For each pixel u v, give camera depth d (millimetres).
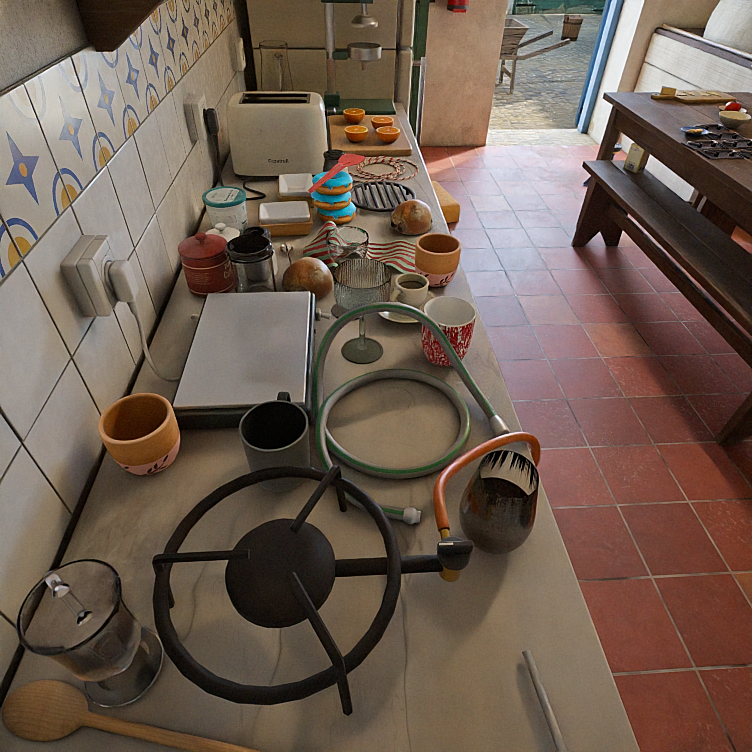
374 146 1587
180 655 442
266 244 934
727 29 3235
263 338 827
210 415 718
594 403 2066
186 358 801
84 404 673
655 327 2453
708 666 1348
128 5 701
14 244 541
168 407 661
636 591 1494
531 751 467
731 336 1994
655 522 1665
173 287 1070
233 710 487
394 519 642
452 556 509
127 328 813
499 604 565
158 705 489
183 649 448
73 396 647
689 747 1216
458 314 865
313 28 1859
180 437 735
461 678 510
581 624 551
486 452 691
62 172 635
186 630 540
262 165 1394
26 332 554
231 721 480
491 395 809
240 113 1311
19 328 542
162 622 462
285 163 1395
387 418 769
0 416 508
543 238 3106
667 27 3709
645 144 2494
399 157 1581
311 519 640
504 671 515
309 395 745
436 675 512
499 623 550
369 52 1771
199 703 491
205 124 1197
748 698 1294
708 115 2451
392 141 1593
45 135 601
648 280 2768
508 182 3741
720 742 1224
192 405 715
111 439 620
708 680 1323
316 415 751
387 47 1913
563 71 6396
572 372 2203
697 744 1221
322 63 1935
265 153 1374
